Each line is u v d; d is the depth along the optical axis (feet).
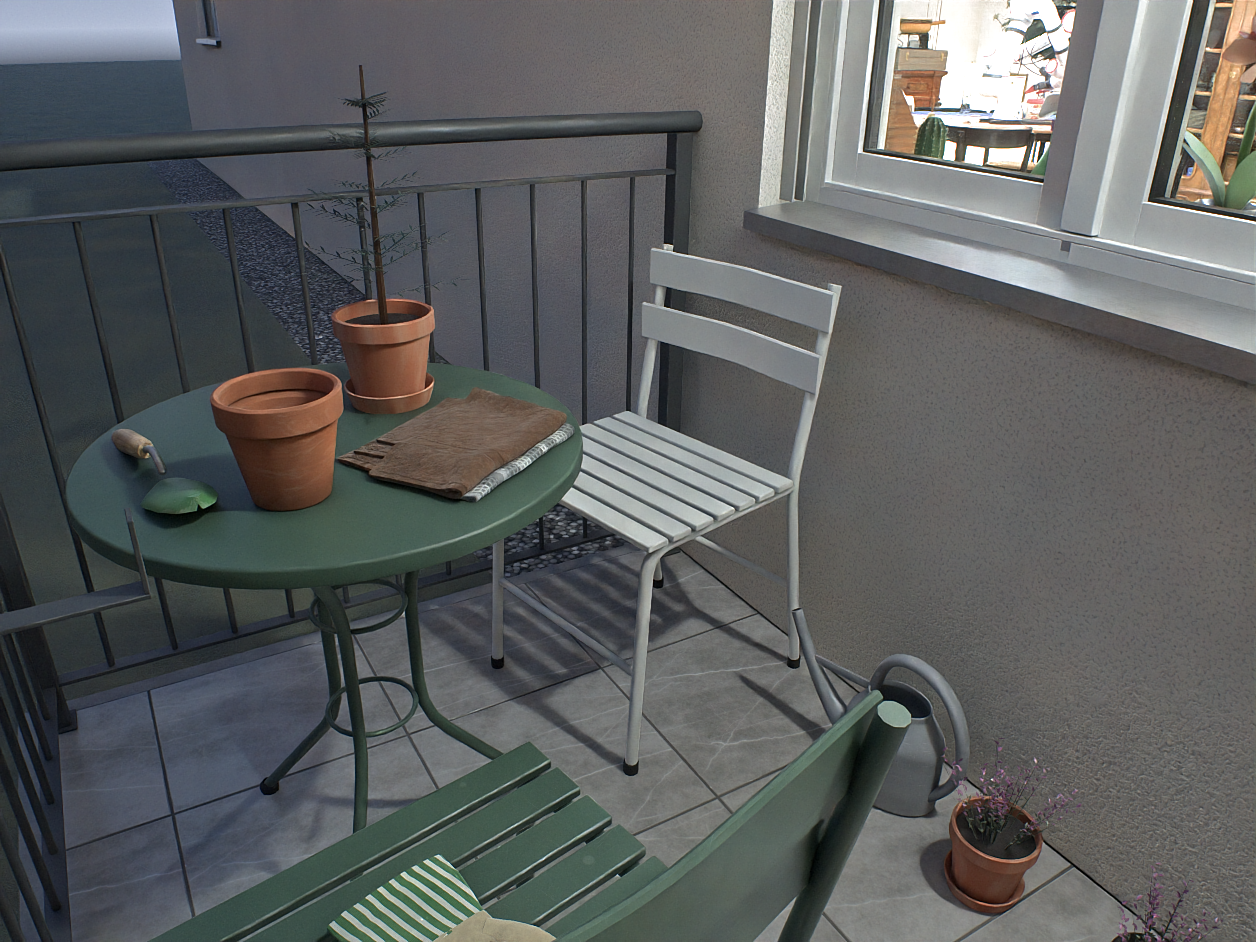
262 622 5.996
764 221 5.628
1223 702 3.847
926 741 4.834
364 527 3.071
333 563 2.863
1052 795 4.753
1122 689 4.267
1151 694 4.140
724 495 5.161
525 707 5.781
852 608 5.850
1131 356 3.899
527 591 6.967
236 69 20.089
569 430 3.748
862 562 5.678
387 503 3.226
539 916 2.696
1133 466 3.996
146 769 5.220
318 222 16.204
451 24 9.390
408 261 12.212
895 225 5.258
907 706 5.211
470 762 5.338
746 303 5.550
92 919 4.317
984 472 4.718
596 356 8.149
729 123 5.897
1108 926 4.374
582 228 6.054
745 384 6.340
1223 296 3.854
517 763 3.263
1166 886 4.260
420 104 10.633
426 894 2.672
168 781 5.142
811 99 5.562
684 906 1.600
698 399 6.885
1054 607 4.511
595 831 3.015
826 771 1.883
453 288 10.934
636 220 7.109
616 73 6.916
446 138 5.327
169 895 4.457
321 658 6.186
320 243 16.394
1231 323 3.638
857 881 4.617
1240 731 3.806
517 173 8.767
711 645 6.393
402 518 3.131
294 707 5.735
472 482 3.245
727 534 6.926
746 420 6.417
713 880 1.648
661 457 5.601
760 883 1.987
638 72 6.661
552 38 7.644
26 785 4.073
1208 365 3.513
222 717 5.635
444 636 6.437
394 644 6.343
